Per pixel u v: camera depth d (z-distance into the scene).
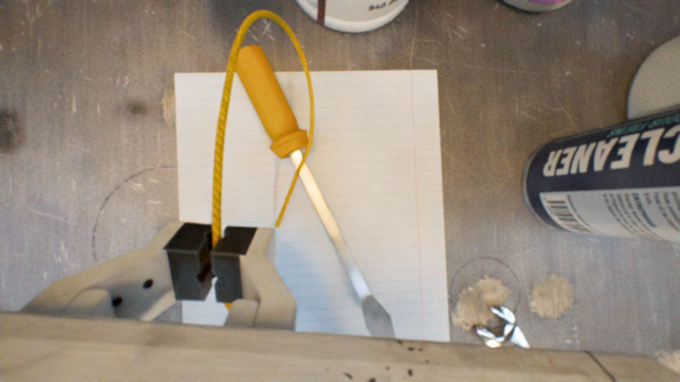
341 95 0.232
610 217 0.176
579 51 0.246
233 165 0.225
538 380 0.052
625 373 0.055
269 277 0.081
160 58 0.223
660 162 0.144
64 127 0.218
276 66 0.229
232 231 0.099
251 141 0.226
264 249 0.092
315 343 0.056
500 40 0.241
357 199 0.231
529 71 0.242
